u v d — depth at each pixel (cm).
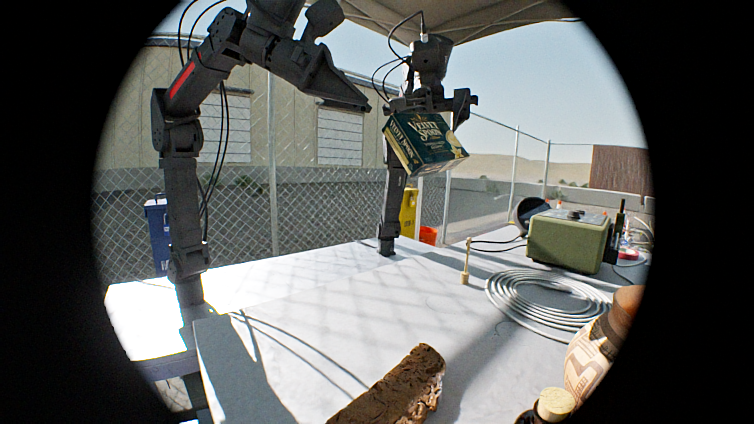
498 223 483.8
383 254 88.0
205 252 51.3
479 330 39.1
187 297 50.2
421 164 31.1
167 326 43.3
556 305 45.9
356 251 92.5
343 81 30.2
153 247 86.2
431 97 42.3
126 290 53.4
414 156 31.6
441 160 32.8
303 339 36.1
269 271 72.5
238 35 33.1
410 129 32.9
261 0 28.9
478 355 33.4
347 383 28.5
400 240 108.3
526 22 146.8
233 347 33.0
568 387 19.6
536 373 29.2
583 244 58.6
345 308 45.0
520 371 29.9
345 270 75.4
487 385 28.0
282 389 26.9
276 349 33.5
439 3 175.4
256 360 31.1
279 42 31.1
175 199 45.2
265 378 28.3
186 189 46.9
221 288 60.5
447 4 174.2
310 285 65.1
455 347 35.2
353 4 156.9
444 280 57.6
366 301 47.6
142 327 41.3
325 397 26.3
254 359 31.2
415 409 23.7
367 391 26.0
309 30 31.5
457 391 27.4
